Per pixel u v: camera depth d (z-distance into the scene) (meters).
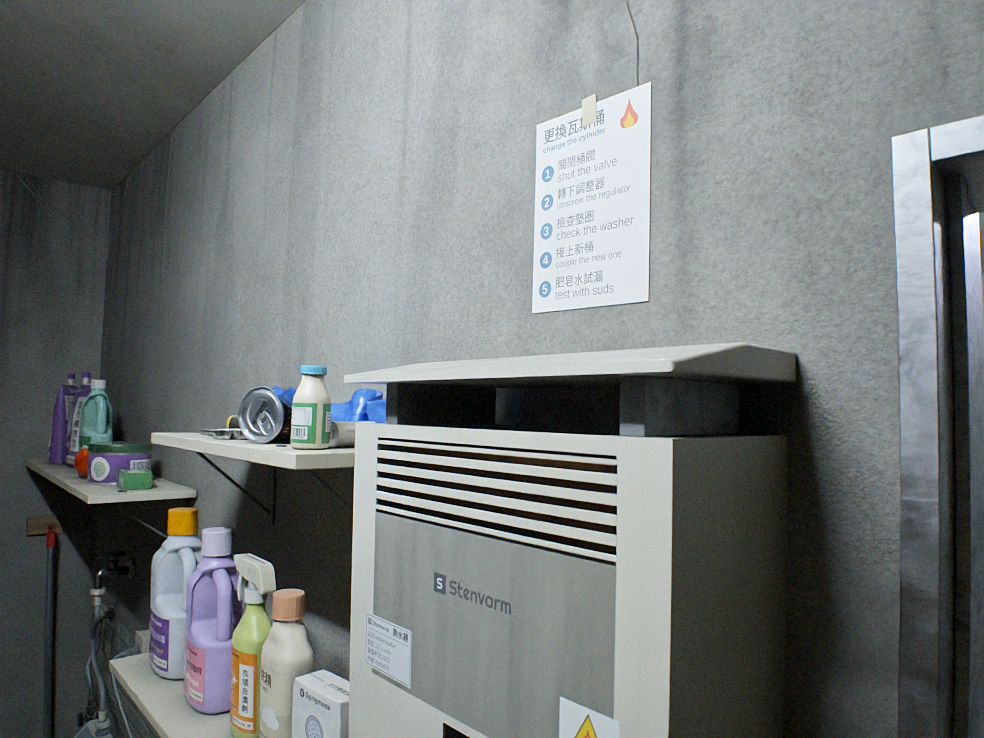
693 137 0.581
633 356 0.440
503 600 0.491
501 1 0.784
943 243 0.450
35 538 2.094
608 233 0.644
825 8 0.498
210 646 1.012
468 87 0.821
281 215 1.207
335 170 1.064
